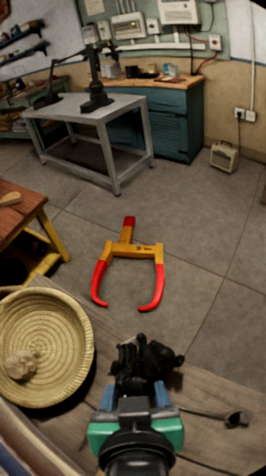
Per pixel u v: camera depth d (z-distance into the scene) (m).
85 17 1.519
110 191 1.874
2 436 0.227
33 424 0.328
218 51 1.282
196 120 1.743
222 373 0.909
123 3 1.258
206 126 1.930
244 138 1.776
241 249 1.327
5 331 0.460
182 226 1.521
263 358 0.898
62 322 0.466
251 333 0.999
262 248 1.299
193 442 0.274
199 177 1.815
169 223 1.557
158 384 0.224
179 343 1.057
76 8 1.447
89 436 0.134
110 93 1.683
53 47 2.011
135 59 1.749
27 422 0.305
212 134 1.956
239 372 0.889
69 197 1.923
